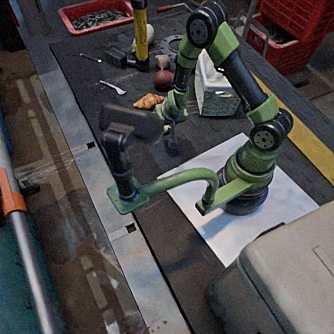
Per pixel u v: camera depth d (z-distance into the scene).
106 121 0.324
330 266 0.329
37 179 0.841
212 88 0.856
